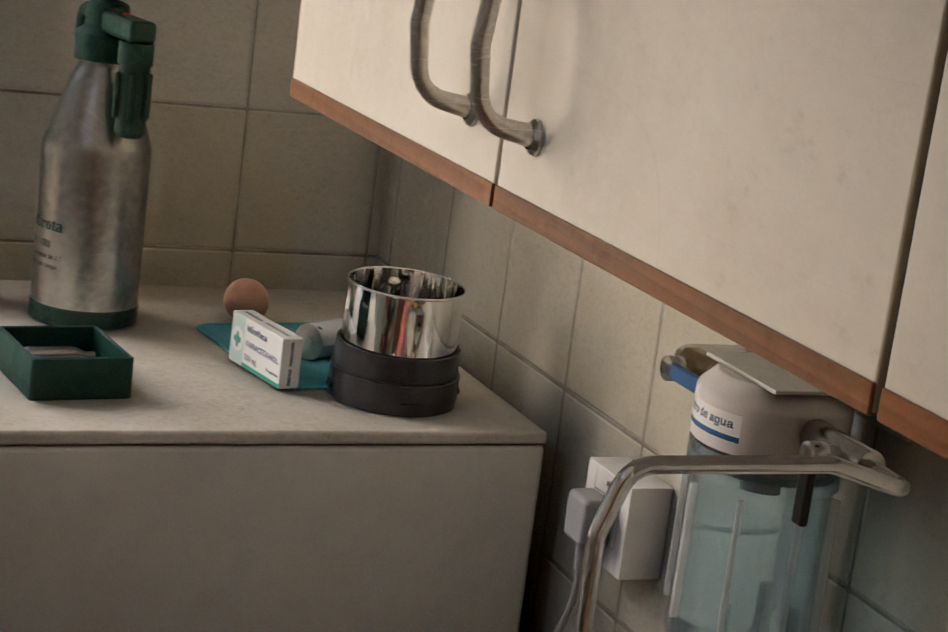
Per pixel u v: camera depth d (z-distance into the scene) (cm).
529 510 170.8
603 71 103.8
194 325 189.0
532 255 181.6
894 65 80.3
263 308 190.8
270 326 173.0
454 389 171.3
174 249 209.7
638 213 99.8
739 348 144.3
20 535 153.8
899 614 129.0
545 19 110.5
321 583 164.9
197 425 158.6
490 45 108.3
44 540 154.7
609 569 157.9
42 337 168.5
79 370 160.5
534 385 180.4
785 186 87.4
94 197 179.1
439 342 168.4
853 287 82.4
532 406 180.6
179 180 208.0
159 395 165.3
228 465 158.9
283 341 169.6
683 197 95.6
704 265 93.6
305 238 215.0
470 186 119.2
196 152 207.9
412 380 167.7
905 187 79.3
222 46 206.1
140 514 157.1
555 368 176.5
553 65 109.4
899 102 79.9
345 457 162.7
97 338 169.6
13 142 200.4
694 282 94.4
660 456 109.1
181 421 159.1
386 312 166.6
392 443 164.2
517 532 170.9
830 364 83.6
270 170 211.5
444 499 167.3
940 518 125.3
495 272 189.1
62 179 179.1
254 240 212.9
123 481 155.9
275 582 163.2
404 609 168.6
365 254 218.2
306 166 213.0
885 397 79.9
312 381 174.5
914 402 78.4
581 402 171.6
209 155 208.5
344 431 162.3
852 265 82.5
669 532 156.8
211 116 207.5
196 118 207.0
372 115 135.3
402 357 167.4
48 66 199.8
